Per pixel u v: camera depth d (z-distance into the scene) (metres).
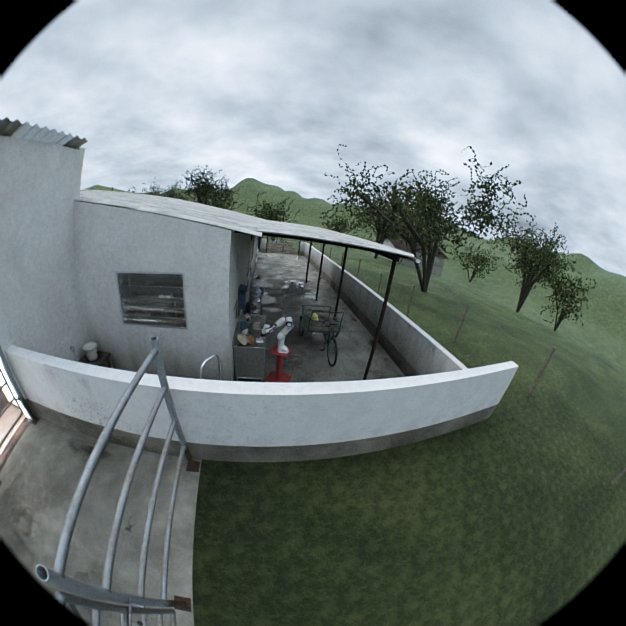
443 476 1.939
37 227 1.418
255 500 1.618
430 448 2.352
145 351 3.200
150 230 2.584
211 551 1.044
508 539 0.971
